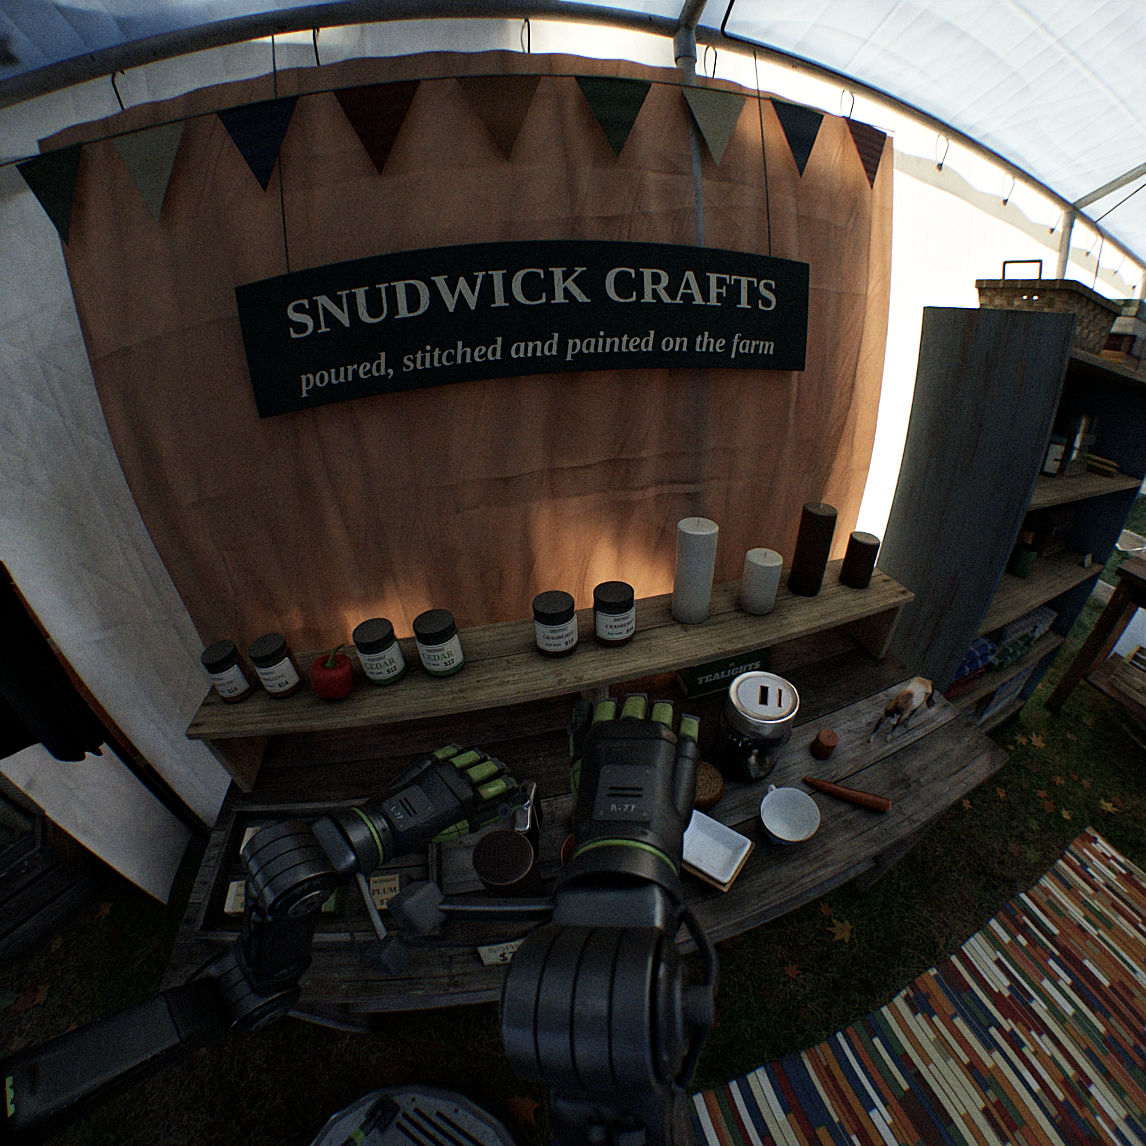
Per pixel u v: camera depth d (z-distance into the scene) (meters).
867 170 0.629
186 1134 0.427
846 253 0.750
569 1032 0.097
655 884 0.161
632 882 0.164
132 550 0.726
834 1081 0.560
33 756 0.640
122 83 0.339
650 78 0.522
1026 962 0.642
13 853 0.785
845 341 0.852
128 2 0.253
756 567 0.797
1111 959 0.554
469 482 0.835
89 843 0.721
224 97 0.387
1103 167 0.594
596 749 0.263
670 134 0.582
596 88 0.505
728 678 0.909
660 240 0.686
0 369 0.469
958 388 0.747
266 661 0.636
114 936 0.778
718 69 0.551
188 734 0.583
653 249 0.654
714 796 0.648
